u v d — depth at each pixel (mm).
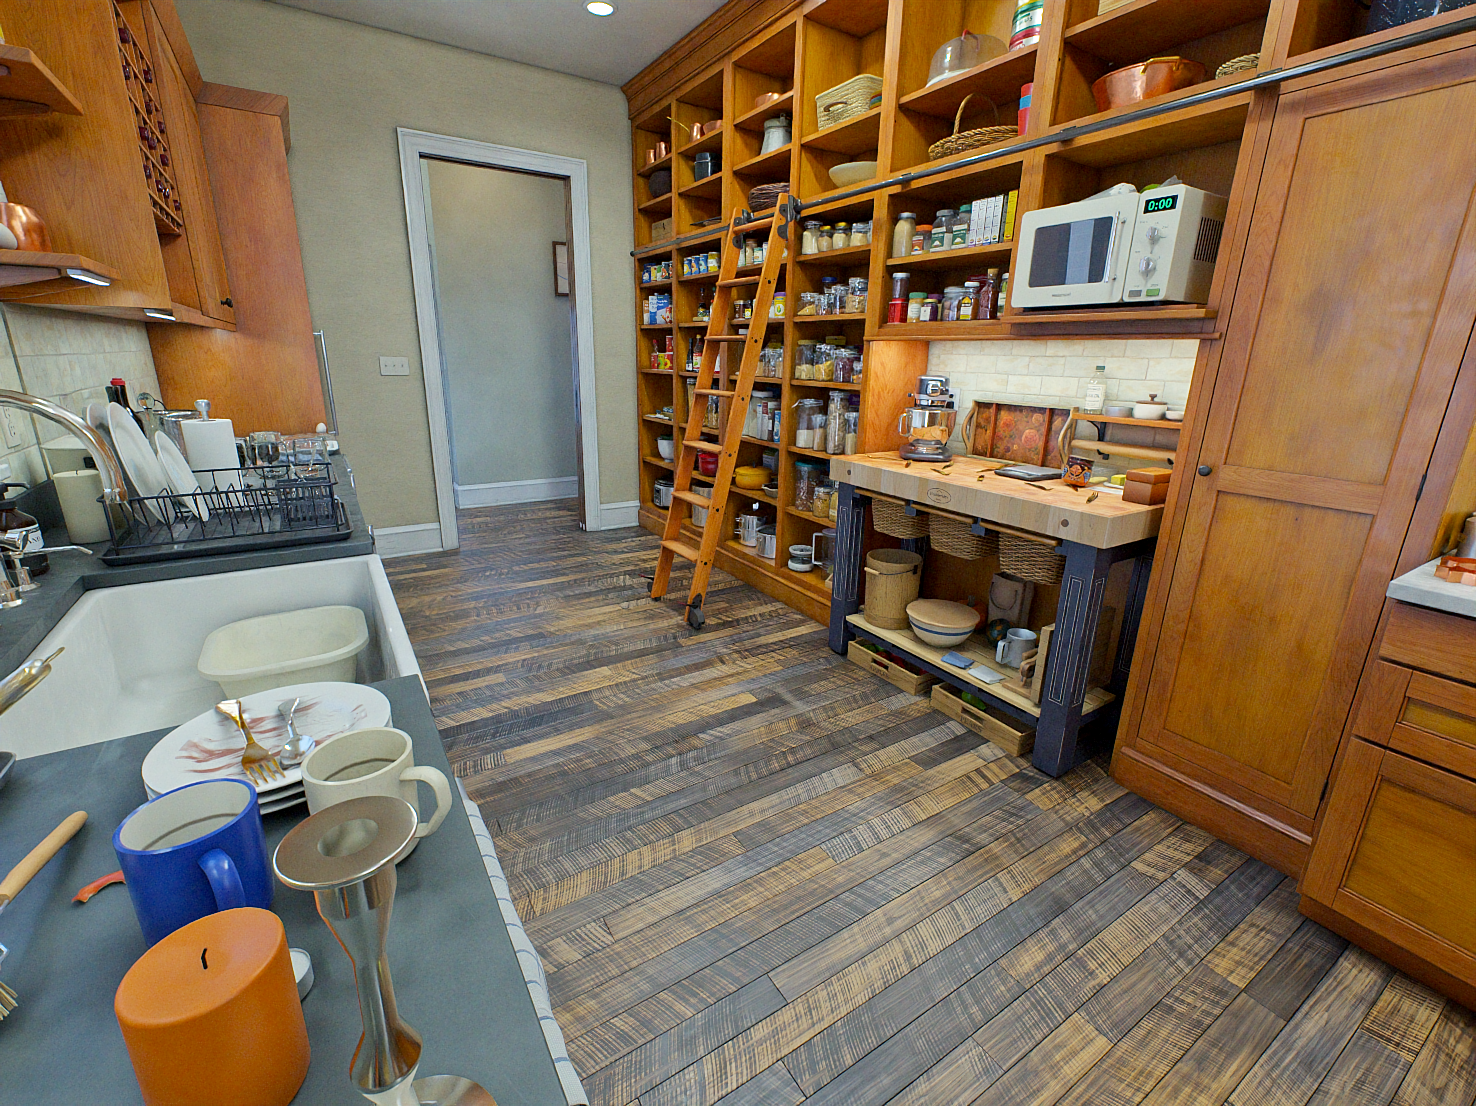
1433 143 1395
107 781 656
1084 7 2053
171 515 1464
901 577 2749
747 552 3947
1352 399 1558
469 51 3865
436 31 3637
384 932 299
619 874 1737
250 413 3068
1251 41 1902
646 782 2110
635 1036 1328
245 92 2787
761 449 4155
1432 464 1455
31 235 1323
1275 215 1627
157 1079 335
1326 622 1656
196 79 2597
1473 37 1325
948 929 1590
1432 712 1342
